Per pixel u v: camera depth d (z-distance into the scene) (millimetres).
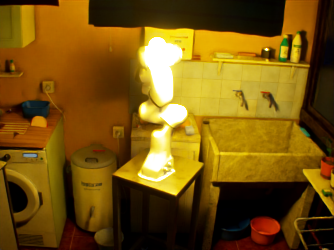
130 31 2641
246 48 2731
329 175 2211
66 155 3018
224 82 2824
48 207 2512
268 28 990
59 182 2747
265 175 2446
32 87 2769
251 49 2736
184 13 989
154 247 2771
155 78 1753
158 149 2003
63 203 2899
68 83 2774
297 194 2718
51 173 2484
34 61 2688
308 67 2810
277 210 3117
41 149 2329
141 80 2164
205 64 2760
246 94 2871
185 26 1005
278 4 969
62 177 2859
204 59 2752
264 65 2783
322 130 2550
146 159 2031
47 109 2645
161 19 973
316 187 2146
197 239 2880
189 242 2414
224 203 3276
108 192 2753
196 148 2530
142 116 1952
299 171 2449
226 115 2935
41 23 2577
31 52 2659
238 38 2698
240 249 2784
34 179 2416
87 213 2774
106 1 955
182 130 2599
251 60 2637
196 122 2956
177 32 2443
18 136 2352
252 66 2782
